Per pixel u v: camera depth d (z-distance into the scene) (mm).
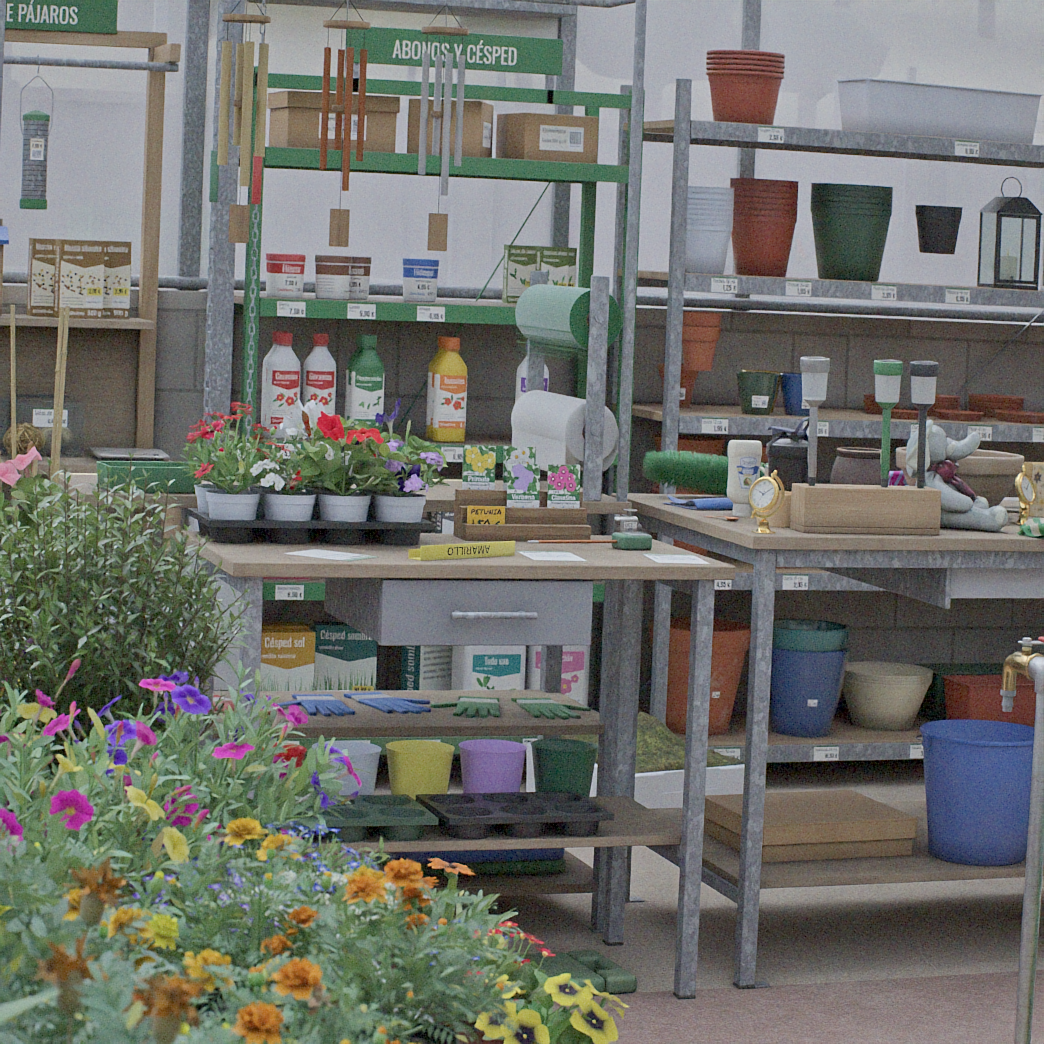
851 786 7785
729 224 7596
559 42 7372
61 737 3345
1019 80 8382
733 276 7502
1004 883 6625
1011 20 8356
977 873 5765
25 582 3359
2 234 7192
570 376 7903
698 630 5425
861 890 6500
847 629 7795
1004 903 6414
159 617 3385
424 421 7780
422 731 5840
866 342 8183
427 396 7520
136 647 3382
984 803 5783
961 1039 5261
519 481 5714
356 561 5197
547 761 5673
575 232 7976
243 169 5792
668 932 6025
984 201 8379
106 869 1991
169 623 3306
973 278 8387
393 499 5481
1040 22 8387
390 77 7765
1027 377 8361
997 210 7899
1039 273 8457
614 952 5833
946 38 8292
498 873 6025
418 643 5227
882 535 5589
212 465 5333
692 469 6216
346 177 5865
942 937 6068
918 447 5647
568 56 7897
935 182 8321
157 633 3448
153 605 3263
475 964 3095
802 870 5707
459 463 7823
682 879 5476
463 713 6022
